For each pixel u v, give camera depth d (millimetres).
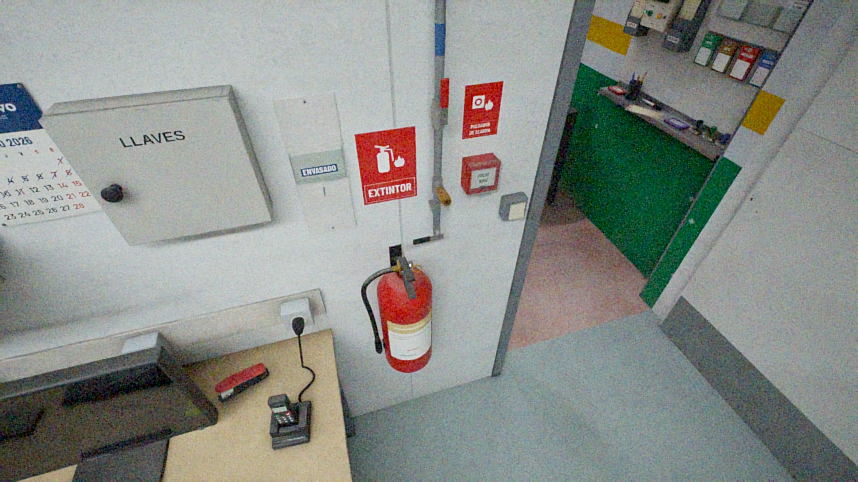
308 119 831
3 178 729
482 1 785
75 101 682
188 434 1059
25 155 716
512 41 858
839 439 1416
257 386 1163
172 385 835
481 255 1313
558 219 2909
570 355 2044
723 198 1716
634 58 2200
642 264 2469
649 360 2020
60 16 611
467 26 808
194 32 676
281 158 874
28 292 902
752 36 1600
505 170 1098
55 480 976
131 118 668
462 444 1713
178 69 704
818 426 1476
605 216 2722
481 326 1619
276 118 813
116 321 1033
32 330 972
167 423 919
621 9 2235
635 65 2202
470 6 784
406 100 873
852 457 1388
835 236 1309
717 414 1808
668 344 2092
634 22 2056
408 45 797
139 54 672
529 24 845
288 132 836
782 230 1463
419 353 1242
